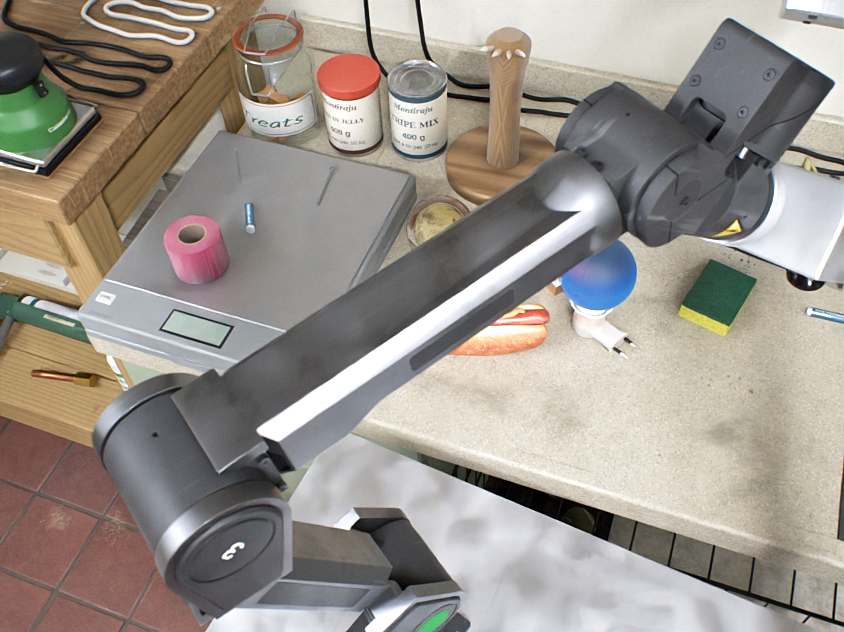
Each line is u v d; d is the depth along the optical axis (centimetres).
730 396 91.4
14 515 170.3
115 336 95.8
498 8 117.6
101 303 95.8
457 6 119.7
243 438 37.2
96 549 165.4
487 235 41.6
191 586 37.6
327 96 109.8
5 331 169.1
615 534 162.2
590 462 87.0
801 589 154.6
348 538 56.0
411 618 58.5
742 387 92.1
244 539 37.7
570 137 44.6
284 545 40.7
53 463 177.4
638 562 77.1
